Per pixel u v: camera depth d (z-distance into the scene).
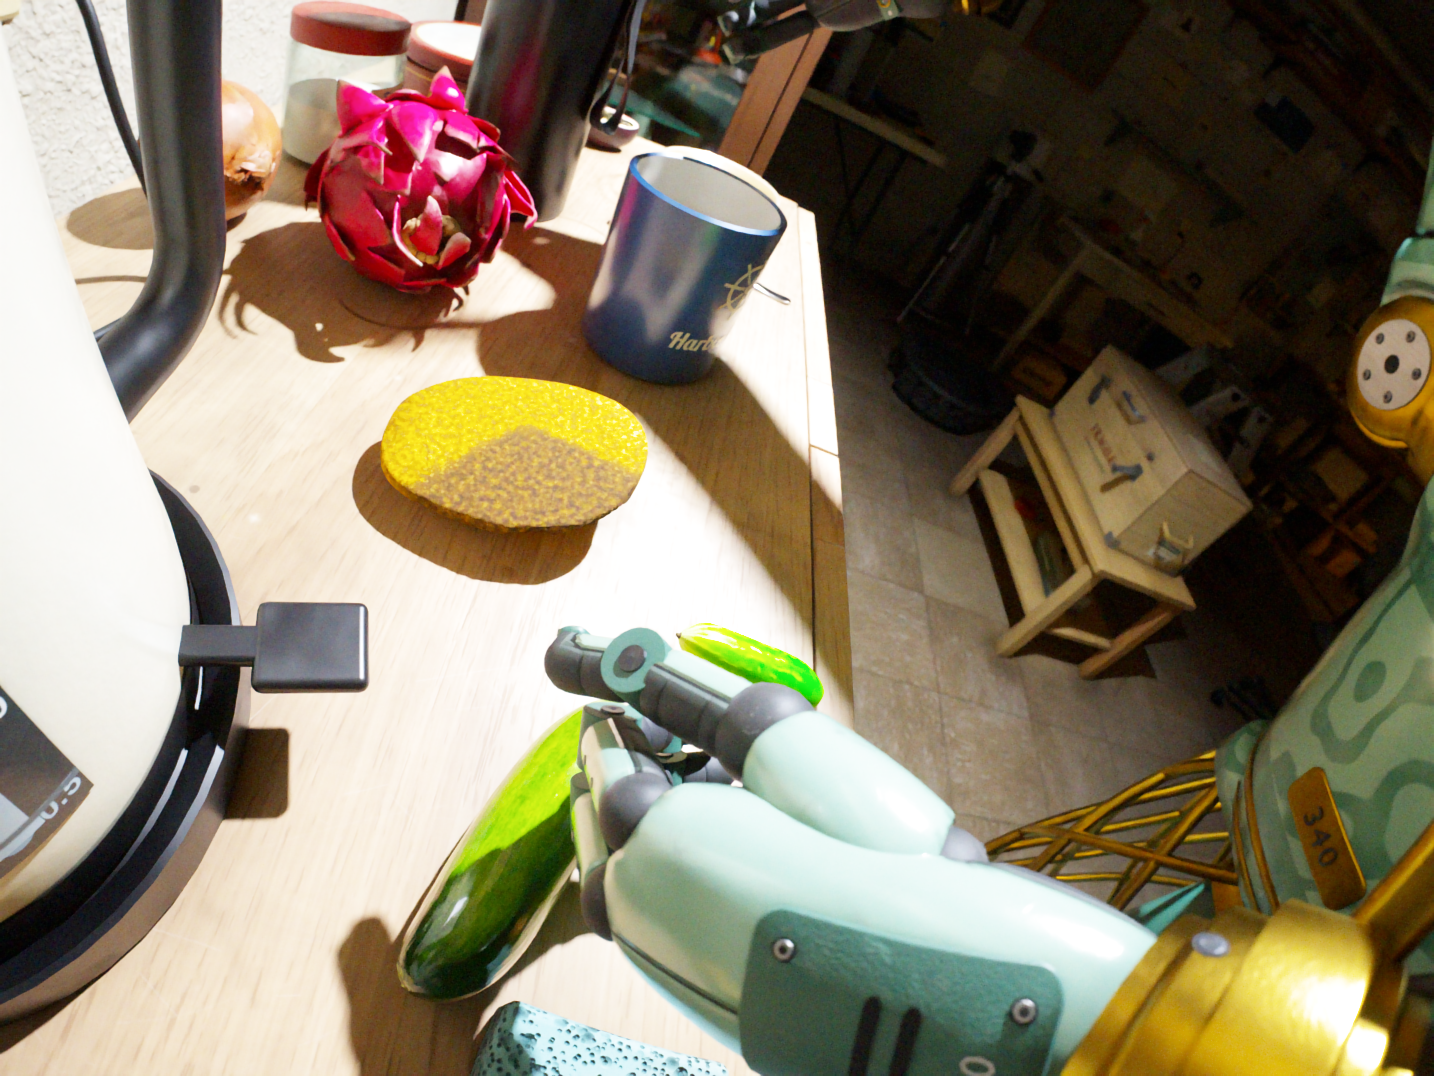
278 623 0.158
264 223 0.319
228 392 0.243
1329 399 2.930
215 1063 0.120
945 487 2.189
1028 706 1.680
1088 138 2.668
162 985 0.125
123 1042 0.113
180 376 0.237
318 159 0.279
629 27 0.348
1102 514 1.594
